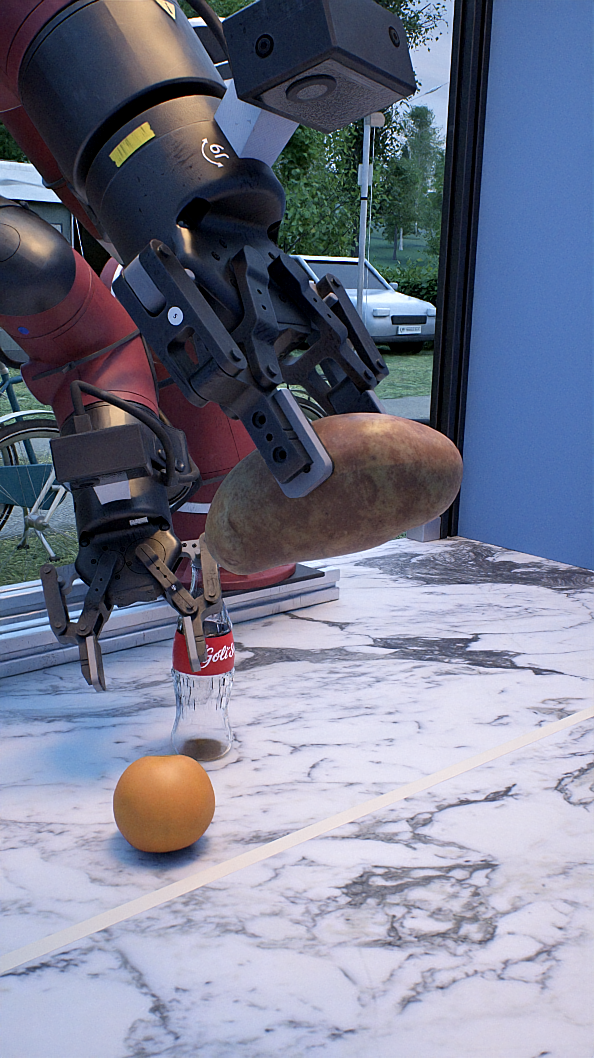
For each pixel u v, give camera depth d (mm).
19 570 4422
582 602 1390
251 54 409
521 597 1403
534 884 739
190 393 405
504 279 1592
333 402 479
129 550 847
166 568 832
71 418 881
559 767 917
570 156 1484
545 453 1578
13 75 474
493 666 1150
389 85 431
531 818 829
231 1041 579
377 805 841
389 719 1005
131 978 628
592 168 1461
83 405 806
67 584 842
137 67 443
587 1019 605
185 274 407
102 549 848
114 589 832
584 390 1515
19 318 831
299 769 898
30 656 1089
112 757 909
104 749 923
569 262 1507
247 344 418
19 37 461
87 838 779
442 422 1664
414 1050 577
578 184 1480
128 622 1159
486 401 1646
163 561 841
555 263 1524
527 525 1619
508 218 1573
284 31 401
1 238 810
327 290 503
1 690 1043
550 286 1535
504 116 1555
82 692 1045
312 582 1330
